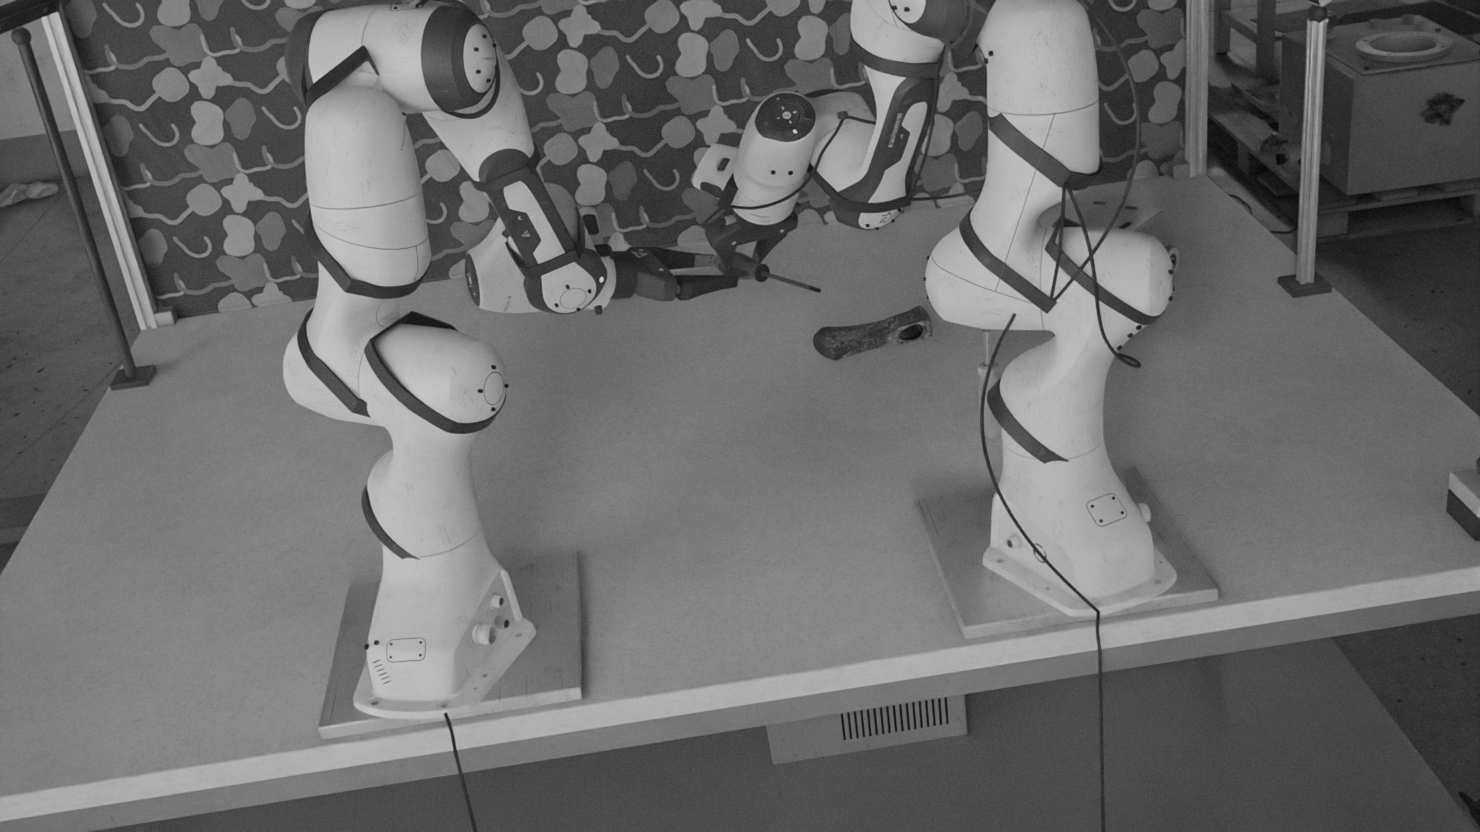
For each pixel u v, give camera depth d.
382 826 2.453
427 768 1.734
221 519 2.164
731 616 1.823
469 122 1.751
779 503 2.033
